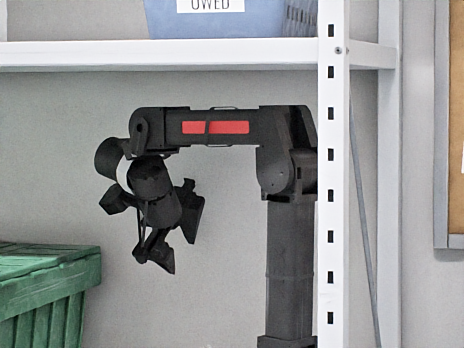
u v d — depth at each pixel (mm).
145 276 2123
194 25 1714
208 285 2092
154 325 2123
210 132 1817
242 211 2069
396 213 1962
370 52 1759
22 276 1852
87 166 2142
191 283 2100
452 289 1979
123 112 2119
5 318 1795
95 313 2152
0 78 2179
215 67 1803
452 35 1943
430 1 1965
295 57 1601
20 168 2177
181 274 2105
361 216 1721
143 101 2107
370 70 1997
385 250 1970
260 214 2061
